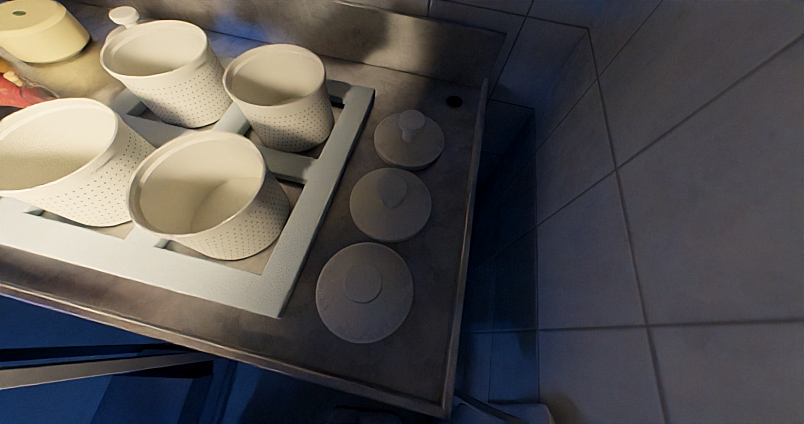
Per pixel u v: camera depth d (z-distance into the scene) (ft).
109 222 1.356
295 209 1.437
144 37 1.613
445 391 1.068
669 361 0.741
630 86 1.157
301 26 2.009
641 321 0.851
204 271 1.253
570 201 1.398
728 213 0.686
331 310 1.217
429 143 1.732
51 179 1.365
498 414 1.214
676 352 0.729
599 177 1.216
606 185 1.158
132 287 1.260
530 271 1.644
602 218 1.134
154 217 1.134
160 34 1.646
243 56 1.518
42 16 1.813
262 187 1.130
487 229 2.751
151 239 1.308
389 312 1.230
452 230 1.513
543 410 1.106
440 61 1.994
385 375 1.162
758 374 0.564
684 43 0.939
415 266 1.400
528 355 1.444
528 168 2.062
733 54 0.767
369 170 1.670
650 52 1.089
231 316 1.230
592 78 1.471
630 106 1.128
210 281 1.234
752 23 0.737
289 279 1.263
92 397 3.171
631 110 1.117
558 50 1.802
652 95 1.025
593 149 1.310
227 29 2.182
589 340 1.045
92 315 1.110
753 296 0.601
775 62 0.664
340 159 1.615
